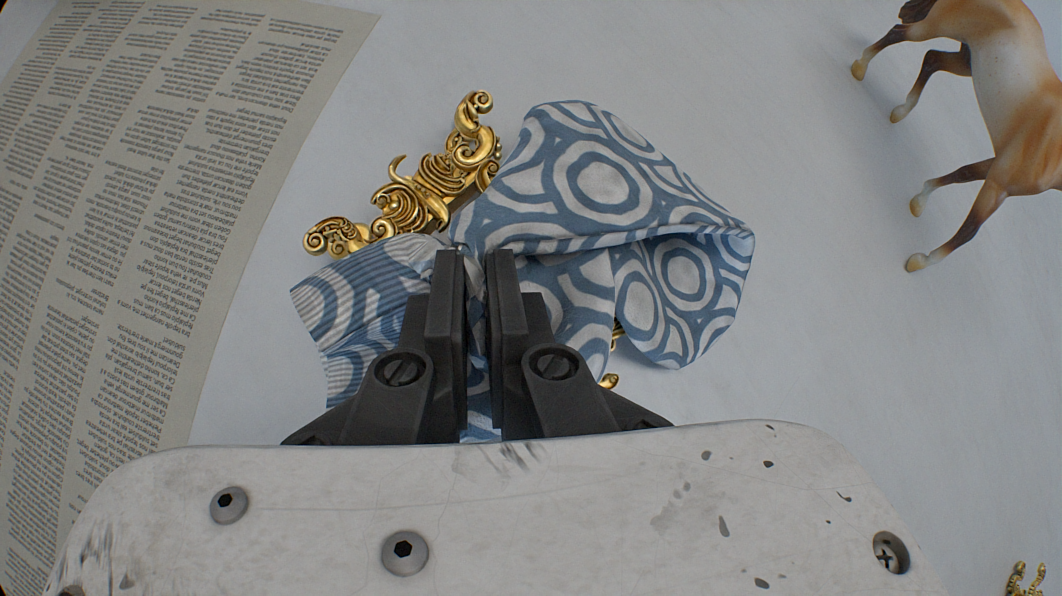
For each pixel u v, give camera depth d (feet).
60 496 0.354
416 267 0.379
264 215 0.497
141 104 0.490
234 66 0.531
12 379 0.365
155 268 0.453
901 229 0.702
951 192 0.778
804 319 0.607
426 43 0.594
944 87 0.897
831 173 0.688
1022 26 0.366
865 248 0.667
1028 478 0.668
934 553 0.570
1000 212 0.830
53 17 0.479
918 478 0.593
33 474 0.347
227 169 0.499
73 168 0.447
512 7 0.638
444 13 0.613
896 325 0.647
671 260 0.560
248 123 0.517
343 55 0.565
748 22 0.743
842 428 0.581
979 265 0.750
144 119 0.487
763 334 0.587
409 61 0.582
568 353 0.264
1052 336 0.799
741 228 0.484
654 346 0.486
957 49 1.009
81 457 0.377
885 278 0.663
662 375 0.546
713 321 0.555
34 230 0.415
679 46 0.684
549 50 0.629
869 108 0.766
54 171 0.438
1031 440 0.692
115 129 0.474
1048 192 0.983
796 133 0.692
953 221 0.755
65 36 0.479
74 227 0.434
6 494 0.323
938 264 0.709
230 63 0.531
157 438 0.411
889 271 0.669
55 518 0.344
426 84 0.578
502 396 0.283
